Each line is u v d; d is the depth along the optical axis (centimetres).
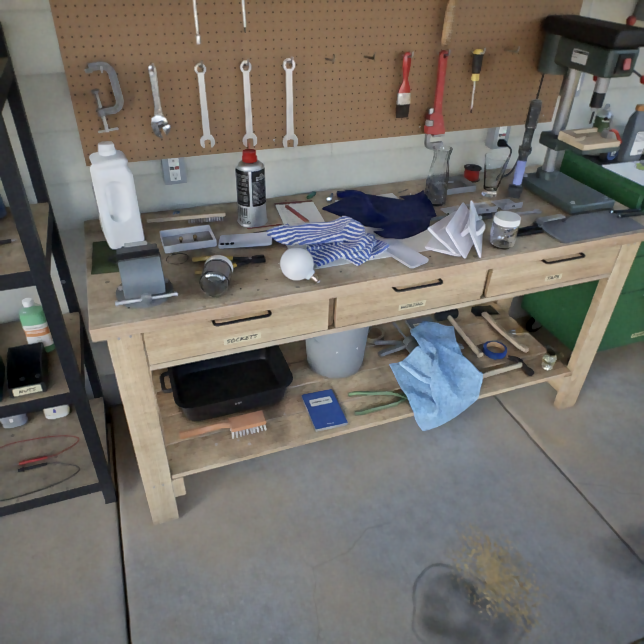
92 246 171.9
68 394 169.5
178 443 195.4
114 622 167.4
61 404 170.7
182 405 196.0
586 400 251.2
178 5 159.0
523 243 180.2
